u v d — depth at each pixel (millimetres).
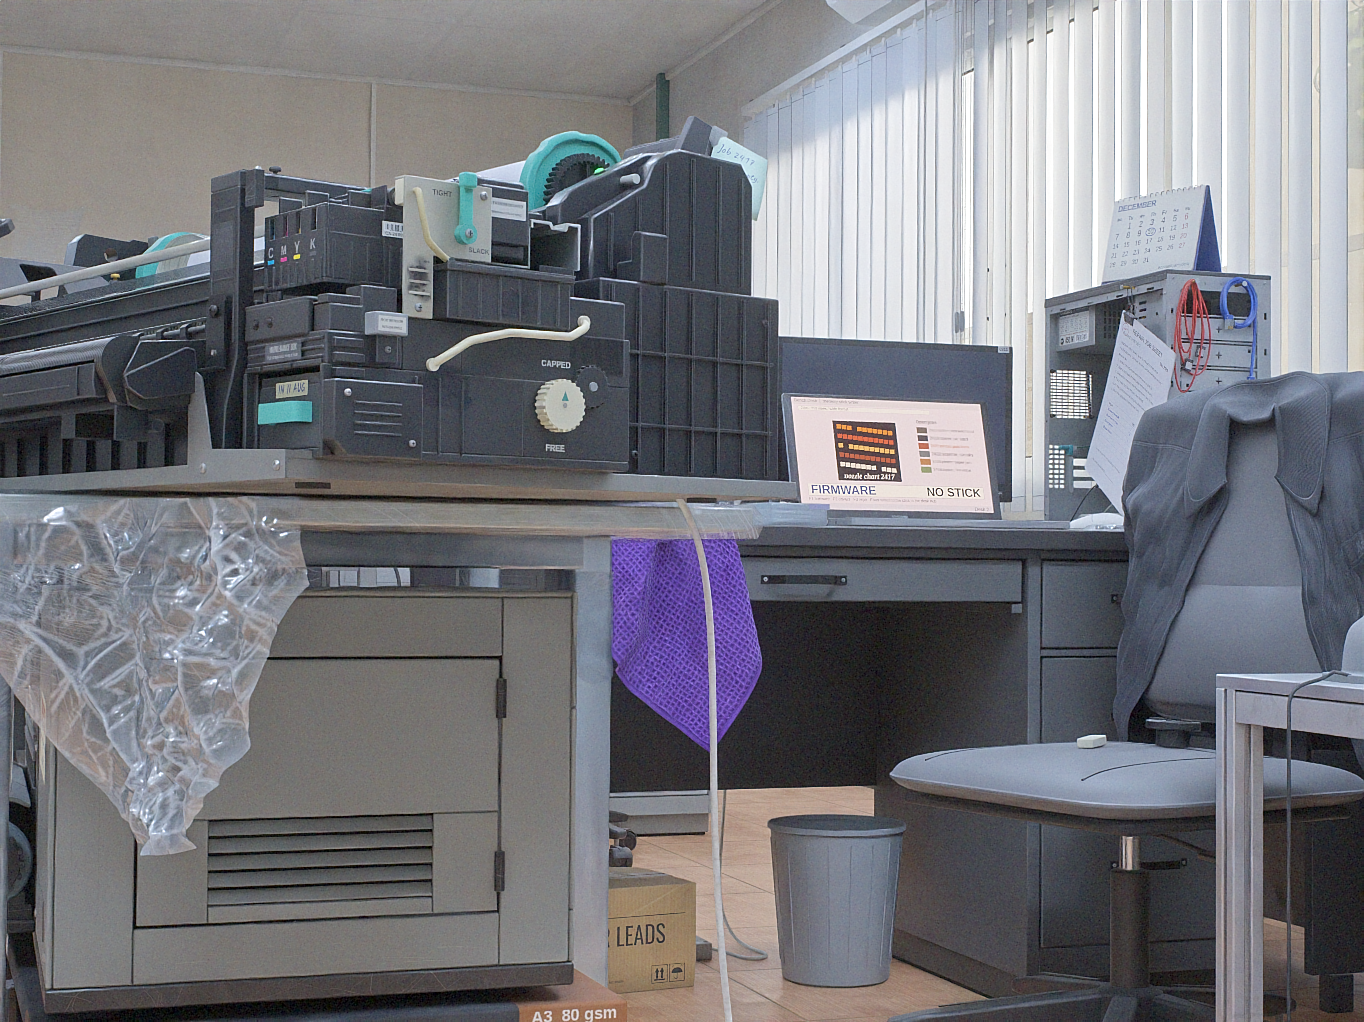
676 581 2857
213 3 7617
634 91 8955
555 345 1332
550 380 1329
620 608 2806
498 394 1303
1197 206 3509
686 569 2855
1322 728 2243
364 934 1544
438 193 1273
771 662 3653
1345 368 4187
